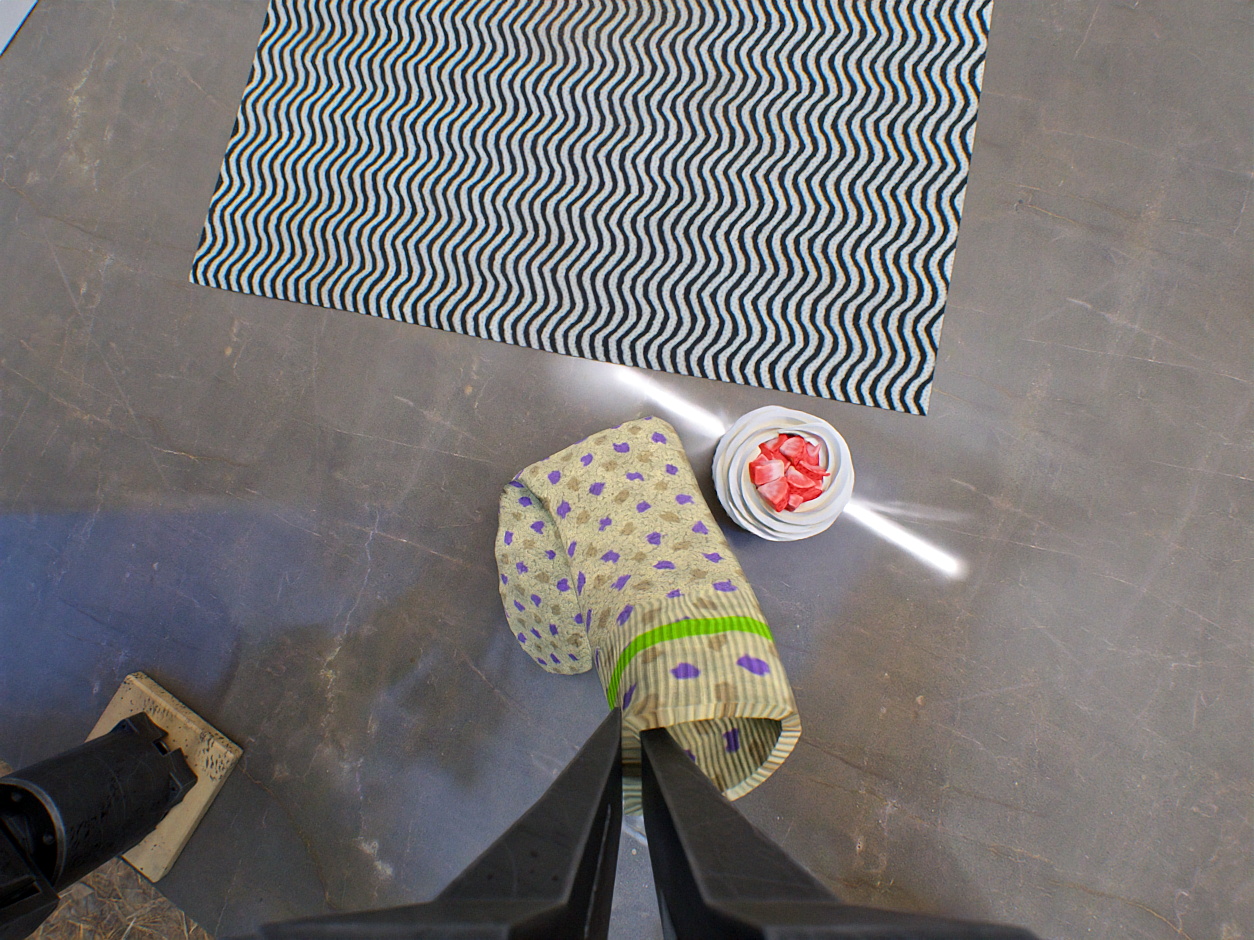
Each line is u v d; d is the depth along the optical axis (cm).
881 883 24.1
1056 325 25.7
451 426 27.9
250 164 30.4
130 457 29.5
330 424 28.6
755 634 11.6
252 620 27.9
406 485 27.9
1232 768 23.2
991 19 27.4
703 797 7.5
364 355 28.8
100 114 31.8
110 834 22.7
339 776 26.7
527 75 29.3
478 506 27.4
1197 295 25.2
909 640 24.9
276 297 29.4
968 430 25.6
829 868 24.3
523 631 23.0
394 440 28.2
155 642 28.3
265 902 26.5
